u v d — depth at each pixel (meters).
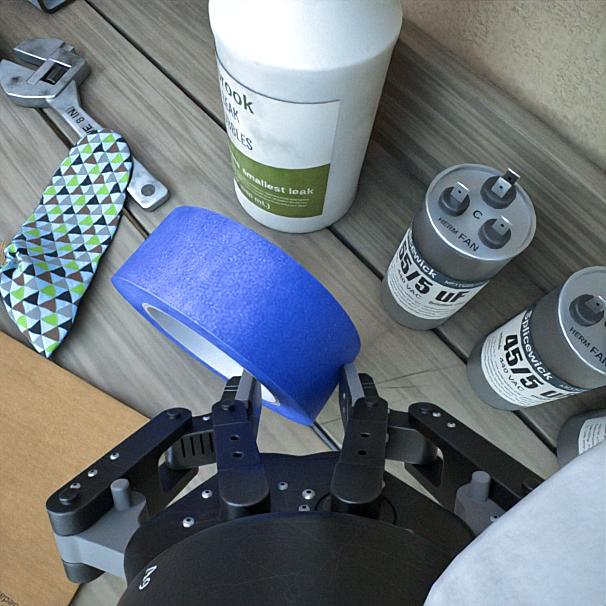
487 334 0.286
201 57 0.358
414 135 0.296
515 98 0.258
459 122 0.259
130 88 0.343
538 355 0.198
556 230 0.255
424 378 0.273
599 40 0.202
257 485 0.103
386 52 0.185
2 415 0.248
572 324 0.180
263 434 0.257
